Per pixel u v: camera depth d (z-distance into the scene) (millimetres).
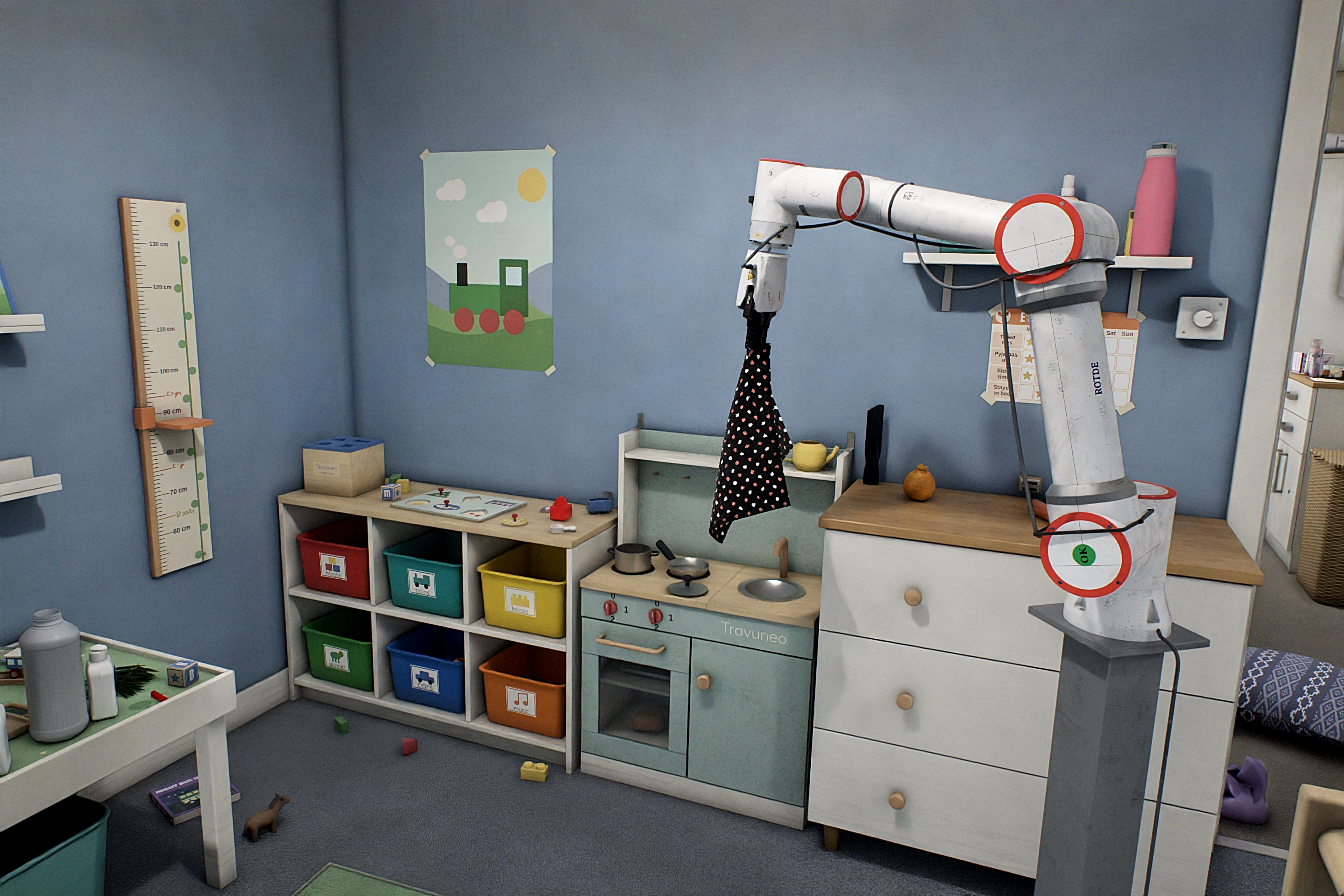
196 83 2207
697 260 2302
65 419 1991
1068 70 1912
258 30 2358
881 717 1886
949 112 2016
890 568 1826
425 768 2324
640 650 2145
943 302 2084
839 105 2104
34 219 1890
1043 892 1491
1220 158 1834
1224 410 1906
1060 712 1439
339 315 2724
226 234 2328
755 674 2083
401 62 2542
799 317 2224
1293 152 1773
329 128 2616
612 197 2363
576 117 2365
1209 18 1802
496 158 2475
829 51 2093
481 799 2196
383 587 2508
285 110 2464
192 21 2181
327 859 1962
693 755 2183
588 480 2534
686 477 2360
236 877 1892
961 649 1797
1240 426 1887
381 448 2657
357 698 2562
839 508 1934
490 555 2432
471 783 2262
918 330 2120
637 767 2254
